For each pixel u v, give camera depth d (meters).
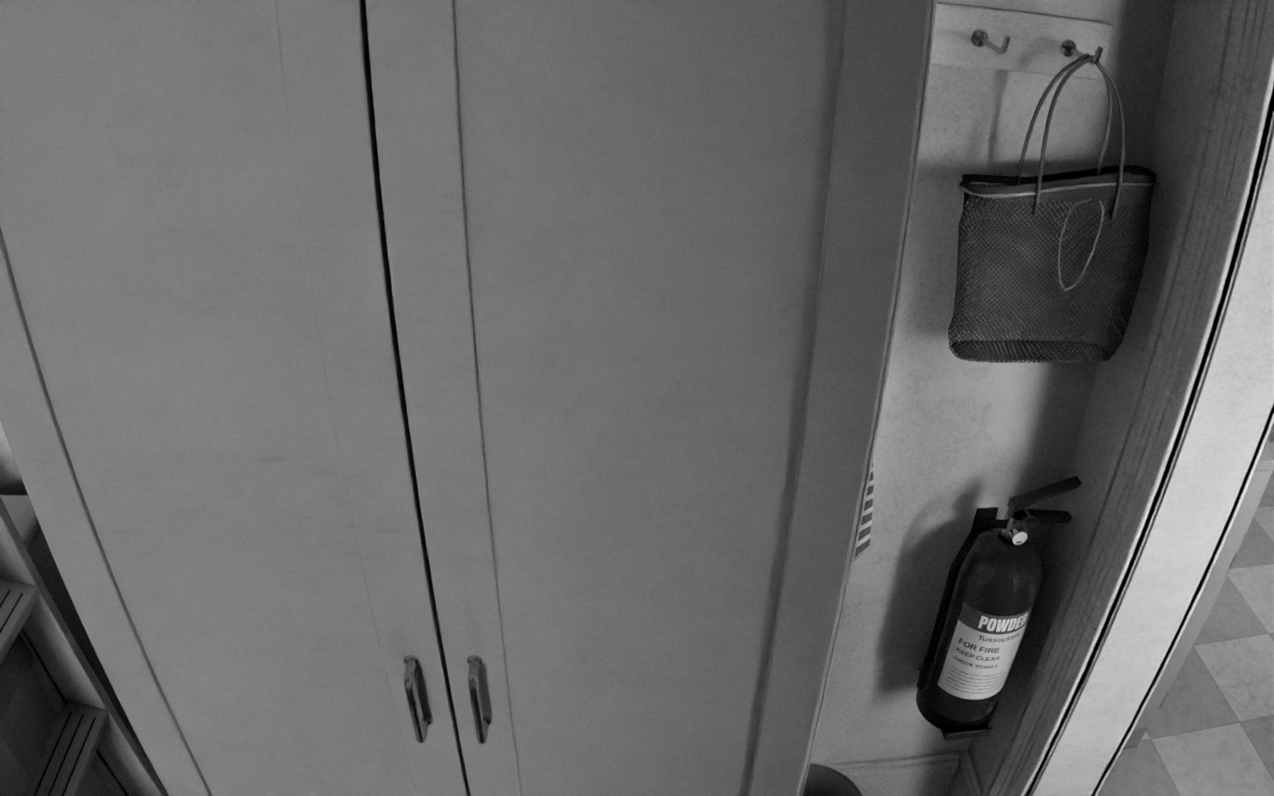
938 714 1.584
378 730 0.981
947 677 1.540
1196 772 1.993
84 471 0.780
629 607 0.897
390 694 0.949
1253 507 1.669
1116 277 1.180
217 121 0.625
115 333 0.709
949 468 1.472
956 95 1.148
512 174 0.665
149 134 0.625
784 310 0.736
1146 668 1.400
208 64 0.602
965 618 1.465
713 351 0.753
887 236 0.699
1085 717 1.454
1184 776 1.987
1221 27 0.959
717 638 0.927
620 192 0.678
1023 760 1.581
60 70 0.590
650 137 0.656
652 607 0.898
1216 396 1.112
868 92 0.638
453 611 0.879
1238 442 1.156
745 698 0.979
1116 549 1.301
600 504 0.828
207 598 0.867
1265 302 1.038
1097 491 1.390
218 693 0.942
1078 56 1.069
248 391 0.747
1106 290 1.190
